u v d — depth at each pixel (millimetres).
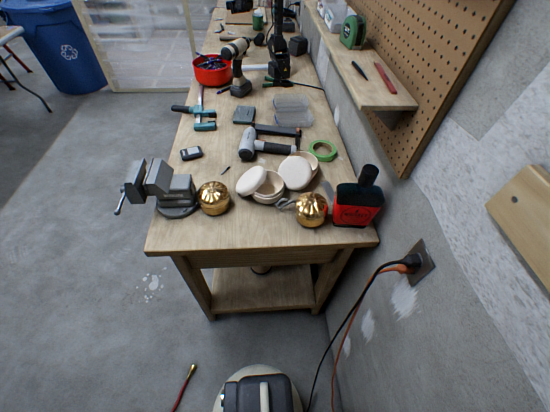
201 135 1087
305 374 1294
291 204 867
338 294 1232
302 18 1907
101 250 1687
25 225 1783
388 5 659
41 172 2117
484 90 418
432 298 559
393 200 714
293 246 769
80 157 2253
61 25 2446
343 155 1040
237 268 1443
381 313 798
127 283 1555
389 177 732
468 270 460
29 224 1790
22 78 3116
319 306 1367
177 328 1407
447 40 463
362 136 909
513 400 380
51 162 2197
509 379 386
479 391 441
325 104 1288
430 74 511
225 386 992
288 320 1461
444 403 527
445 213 514
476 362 446
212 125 1093
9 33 2148
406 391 667
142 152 2328
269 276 1421
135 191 736
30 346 1316
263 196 817
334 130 1148
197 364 1302
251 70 1500
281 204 865
